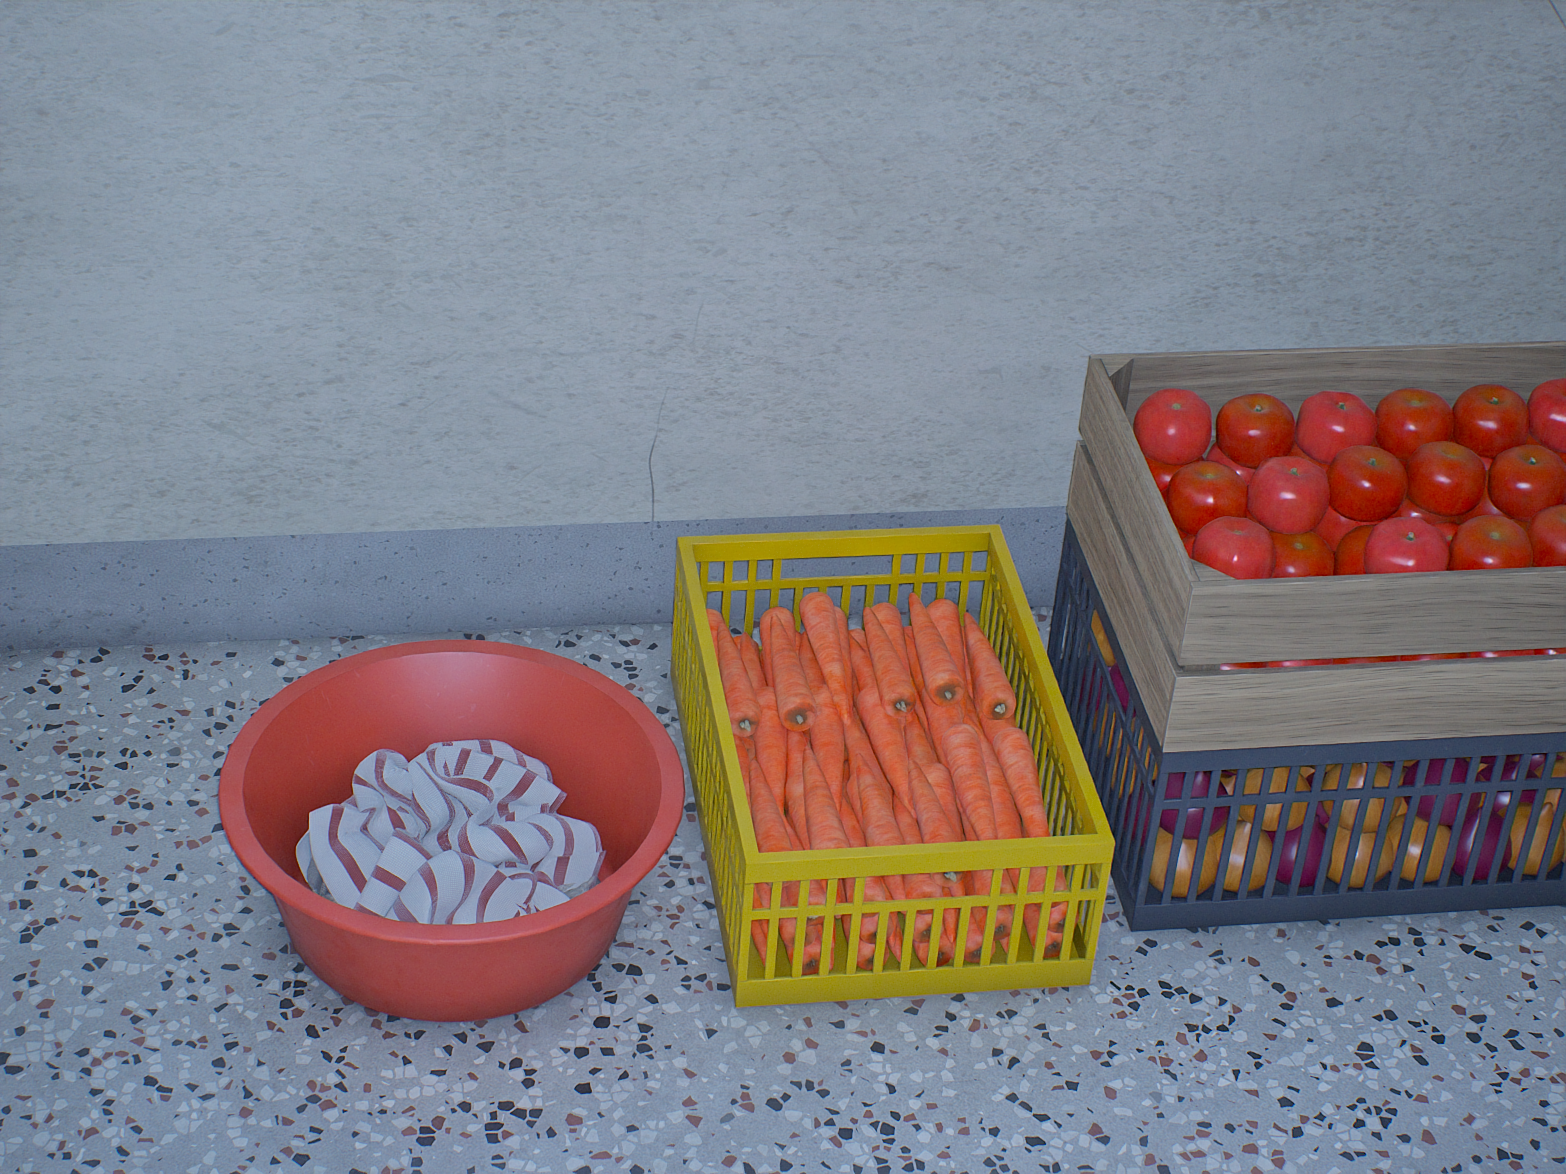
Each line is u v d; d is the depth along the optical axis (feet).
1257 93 8.288
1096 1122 7.515
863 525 9.003
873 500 8.951
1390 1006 7.931
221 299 8.178
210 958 7.794
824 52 8.000
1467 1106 7.645
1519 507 7.983
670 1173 7.284
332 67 7.803
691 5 7.854
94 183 7.902
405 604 8.917
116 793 8.304
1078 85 8.184
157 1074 7.446
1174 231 8.527
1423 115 8.417
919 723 8.394
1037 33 8.065
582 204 8.171
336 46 7.768
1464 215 8.649
